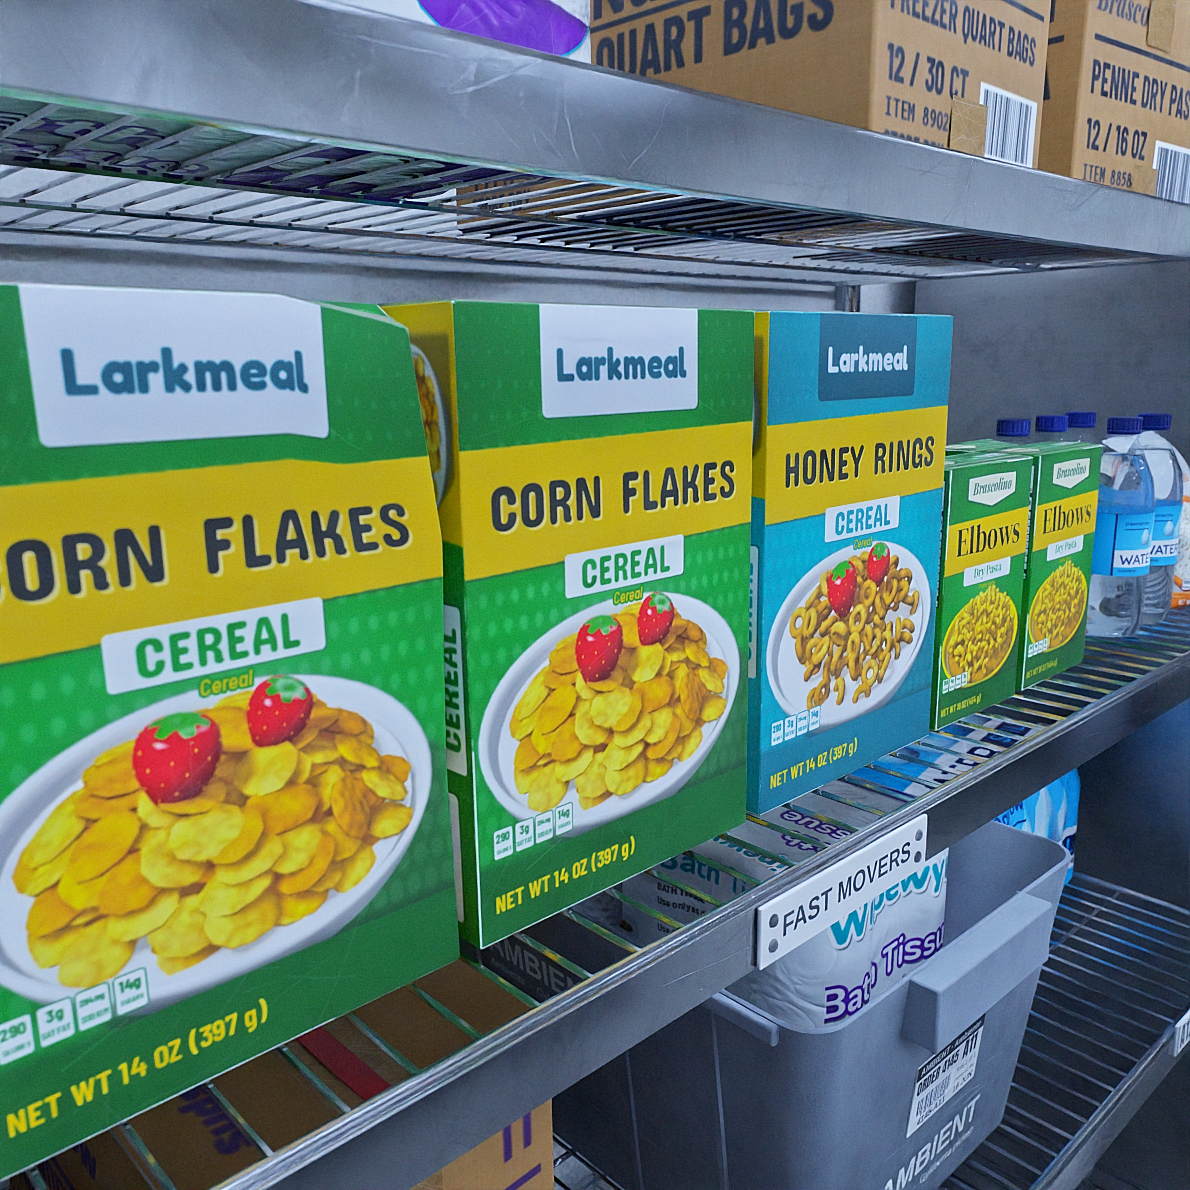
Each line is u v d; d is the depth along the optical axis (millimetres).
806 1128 693
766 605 593
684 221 815
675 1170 808
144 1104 383
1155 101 947
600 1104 864
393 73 325
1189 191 1023
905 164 520
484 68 347
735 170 437
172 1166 524
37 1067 356
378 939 444
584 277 1200
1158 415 1010
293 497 388
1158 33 929
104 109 413
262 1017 411
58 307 325
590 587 495
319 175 608
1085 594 903
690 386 522
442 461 442
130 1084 379
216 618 375
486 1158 607
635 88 393
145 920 374
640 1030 480
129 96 275
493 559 454
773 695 611
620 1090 835
